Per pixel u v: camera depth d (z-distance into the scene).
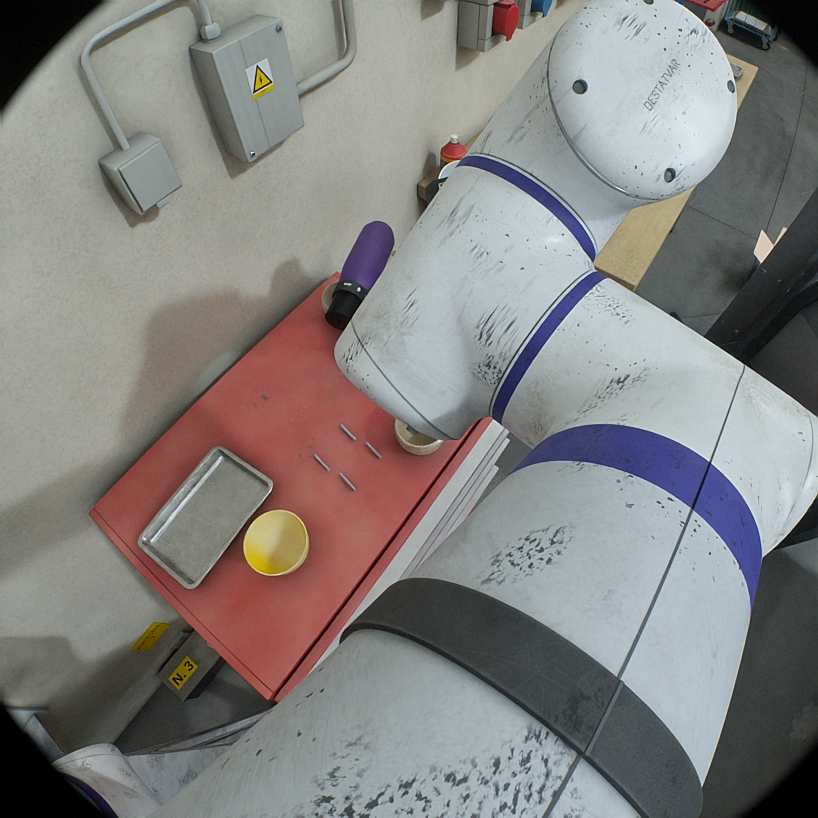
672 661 0.090
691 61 0.178
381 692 0.082
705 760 0.086
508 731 0.073
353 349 0.246
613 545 0.108
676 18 0.172
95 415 0.690
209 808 0.067
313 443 0.790
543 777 0.068
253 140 0.615
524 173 0.217
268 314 0.928
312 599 0.669
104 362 0.658
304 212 0.857
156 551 0.692
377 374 0.236
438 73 0.951
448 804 0.064
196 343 0.803
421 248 0.236
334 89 0.746
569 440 0.158
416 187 1.137
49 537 0.717
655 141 0.186
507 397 0.224
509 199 0.219
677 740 0.078
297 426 0.806
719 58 0.179
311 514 0.731
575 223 0.225
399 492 0.747
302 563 0.661
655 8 0.170
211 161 0.634
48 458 0.648
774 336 1.369
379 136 0.914
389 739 0.073
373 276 0.673
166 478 0.760
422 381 0.234
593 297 0.209
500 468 1.715
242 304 0.850
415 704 0.078
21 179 0.430
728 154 2.727
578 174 0.204
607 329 0.200
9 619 0.703
